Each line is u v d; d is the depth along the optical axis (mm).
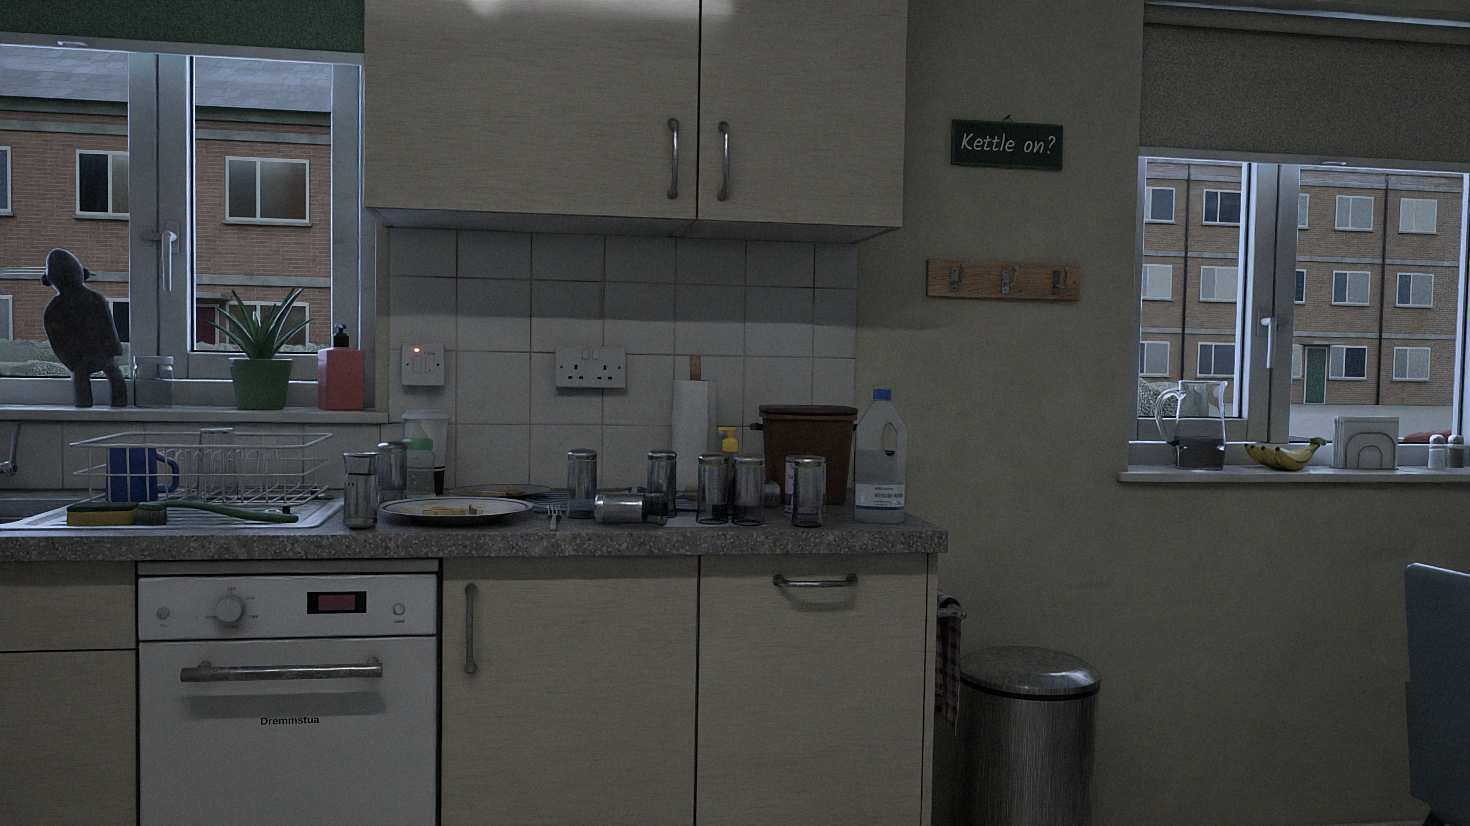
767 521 2064
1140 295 2883
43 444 2319
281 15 2447
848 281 2573
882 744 2034
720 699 1982
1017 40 2618
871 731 2029
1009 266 2623
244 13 2435
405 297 2420
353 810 1877
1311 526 2798
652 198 2171
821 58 2210
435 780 1901
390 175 2092
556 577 1927
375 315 2419
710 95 2179
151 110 2486
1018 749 2351
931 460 2633
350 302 2576
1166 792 2769
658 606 1957
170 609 1813
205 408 2442
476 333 2447
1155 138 2782
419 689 1885
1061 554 2696
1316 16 2802
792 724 2005
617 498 1971
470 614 1864
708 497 2003
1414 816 2883
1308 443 2996
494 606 1912
